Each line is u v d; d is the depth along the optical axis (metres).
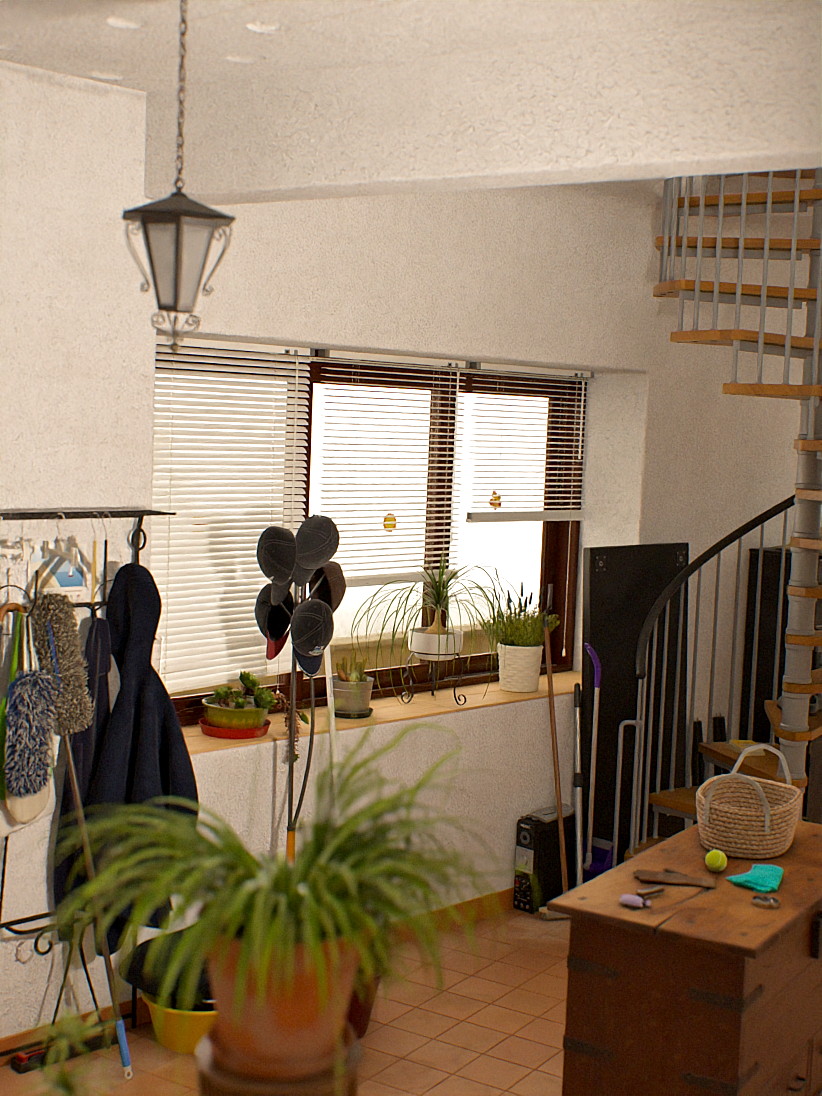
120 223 4.893
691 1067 4.126
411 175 4.347
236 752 5.438
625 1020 4.229
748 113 3.765
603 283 6.715
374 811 2.622
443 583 6.756
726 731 7.766
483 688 6.789
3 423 4.655
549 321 6.473
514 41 4.079
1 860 4.786
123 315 4.932
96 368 4.877
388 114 4.381
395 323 5.818
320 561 5.243
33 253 4.678
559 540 7.376
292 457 5.927
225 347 5.630
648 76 3.913
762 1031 4.199
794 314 7.881
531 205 6.323
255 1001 2.445
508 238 6.239
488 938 6.235
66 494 4.838
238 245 5.243
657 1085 4.185
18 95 4.594
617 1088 4.253
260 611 5.359
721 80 3.801
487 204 6.130
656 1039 4.179
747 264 7.524
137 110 4.902
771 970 4.226
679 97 3.867
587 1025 4.295
